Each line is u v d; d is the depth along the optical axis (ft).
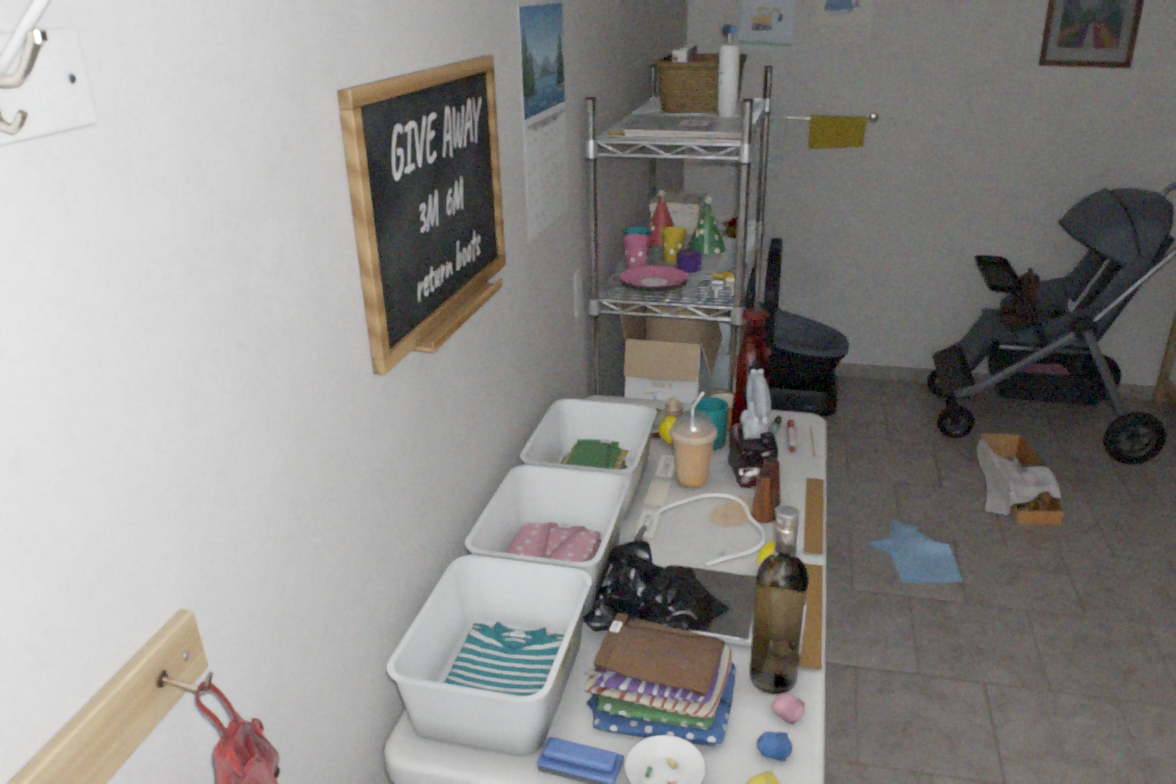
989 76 11.331
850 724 7.217
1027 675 7.663
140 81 2.323
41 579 2.138
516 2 5.183
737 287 7.077
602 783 3.781
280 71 2.947
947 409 11.507
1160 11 10.555
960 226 12.211
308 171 3.175
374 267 3.607
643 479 6.159
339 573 3.657
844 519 9.979
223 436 2.820
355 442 3.705
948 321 12.808
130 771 2.497
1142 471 10.777
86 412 2.244
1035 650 7.947
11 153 1.952
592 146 6.861
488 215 4.934
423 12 3.978
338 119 3.345
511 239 5.474
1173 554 9.202
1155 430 10.637
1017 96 11.351
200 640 2.697
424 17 3.993
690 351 7.523
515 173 5.440
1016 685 7.560
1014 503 9.803
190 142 2.543
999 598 8.637
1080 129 11.333
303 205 3.163
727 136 6.759
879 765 6.830
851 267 12.812
